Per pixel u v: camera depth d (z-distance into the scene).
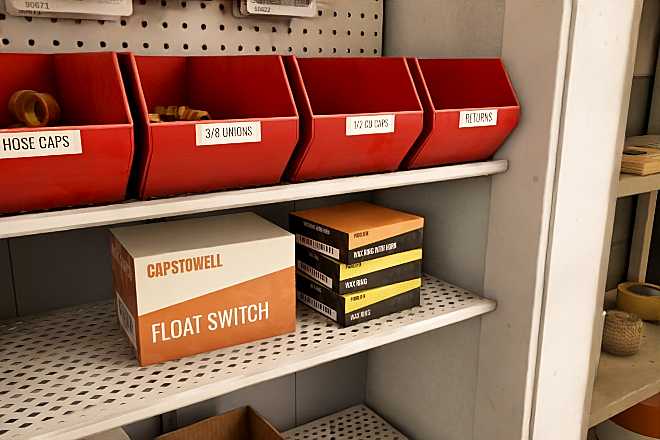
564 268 0.778
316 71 0.797
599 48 0.722
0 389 0.592
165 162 0.510
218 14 0.789
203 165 0.534
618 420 1.365
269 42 0.837
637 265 1.539
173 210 0.536
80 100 0.600
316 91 0.803
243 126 0.529
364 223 0.745
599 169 0.775
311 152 0.590
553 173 0.734
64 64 0.637
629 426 1.346
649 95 1.465
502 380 0.830
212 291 0.656
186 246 0.645
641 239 1.521
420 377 1.005
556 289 0.778
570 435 0.873
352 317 0.736
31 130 0.438
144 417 0.563
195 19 0.774
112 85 0.500
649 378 1.087
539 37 0.711
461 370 0.921
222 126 0.518
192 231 0.703
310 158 0.597
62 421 0.540
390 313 0.773
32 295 0.777
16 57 0.661
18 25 0.668
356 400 1.136
